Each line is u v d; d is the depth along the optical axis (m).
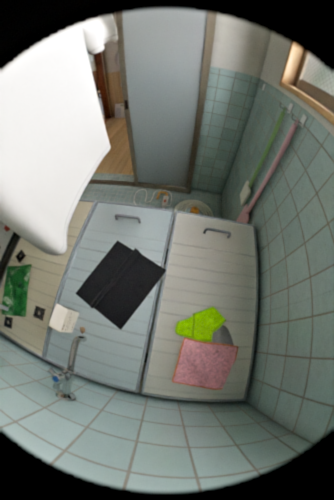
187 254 0.655
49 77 0.169
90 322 0.535
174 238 0.683
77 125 0.322
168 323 0.546
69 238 0.675
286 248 0.478
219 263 0.641
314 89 0.275
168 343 0.517
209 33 0.391
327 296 0.269
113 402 0.348
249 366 0.475
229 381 0.455
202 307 0.570
